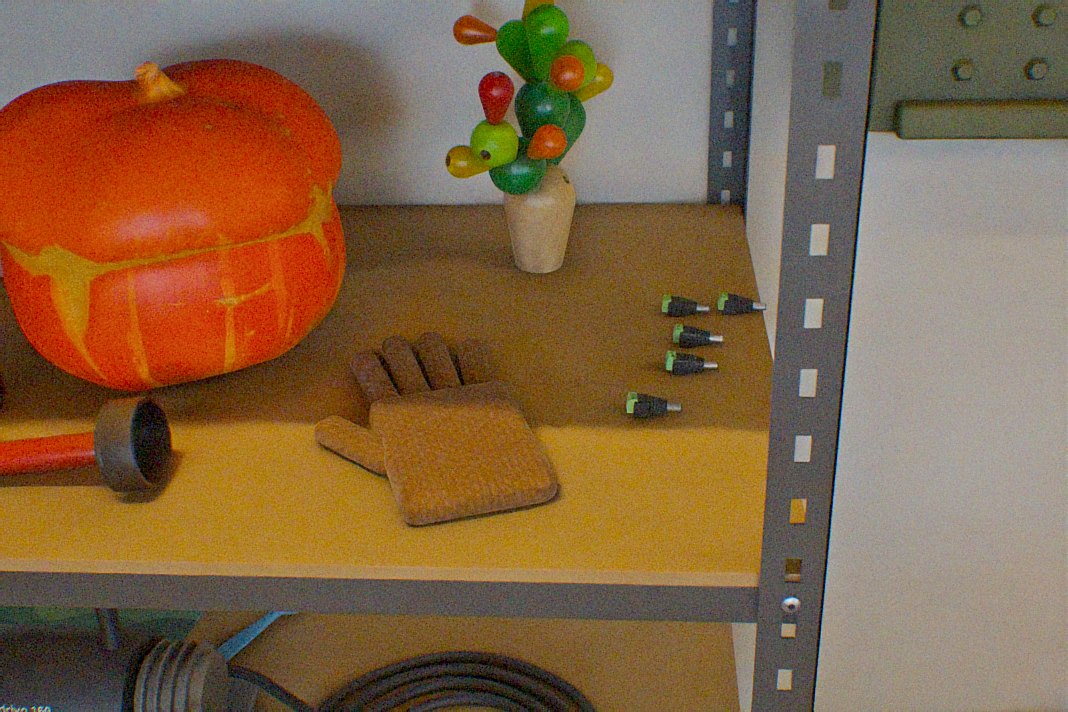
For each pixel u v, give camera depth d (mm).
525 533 715
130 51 1165
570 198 1021
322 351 930
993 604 1379
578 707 1153
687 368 877
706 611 689
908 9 1042
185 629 1265
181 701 1040
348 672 1204
